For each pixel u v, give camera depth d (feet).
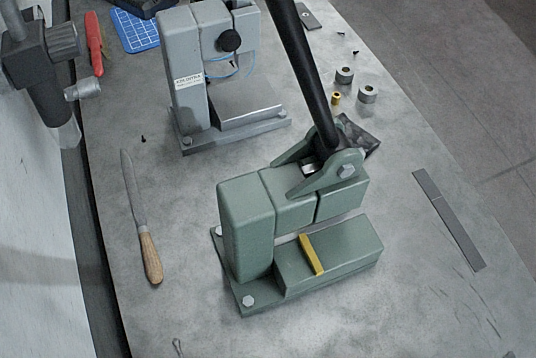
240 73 3.172
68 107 1.684
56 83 1.558
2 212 1.131
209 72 3.175
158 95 3.036
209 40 2.205
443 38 8.025
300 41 1.158
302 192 1.715
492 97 7.126
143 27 3.482
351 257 2.117
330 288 2.261
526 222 5.690
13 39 1.333
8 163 1.298
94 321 1.765
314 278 2.076
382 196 2.591
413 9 8.557
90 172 2.653
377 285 2.271
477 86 7.267
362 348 2.077
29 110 1.732
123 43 3.362
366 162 2.733
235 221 1.668
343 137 1.703
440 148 2.813
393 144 2.821
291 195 1.720
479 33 8.225
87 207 2.467
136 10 3.487
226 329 2.127
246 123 2.788
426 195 2.600
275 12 1.058
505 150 6.442
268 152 2.762
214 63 3.233
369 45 7.768
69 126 2.614
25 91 1.733
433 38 8.003
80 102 2.998
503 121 6.804
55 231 1.640
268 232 1.806
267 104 2.774
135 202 2.490
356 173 1.767
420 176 2.672
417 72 7.393
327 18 3.597
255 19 2.207
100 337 1.762
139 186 2.600
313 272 2.071
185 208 2.521
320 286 2.236
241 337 2.106
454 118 6.790
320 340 2.102
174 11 2.168
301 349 2.075
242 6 2.196
